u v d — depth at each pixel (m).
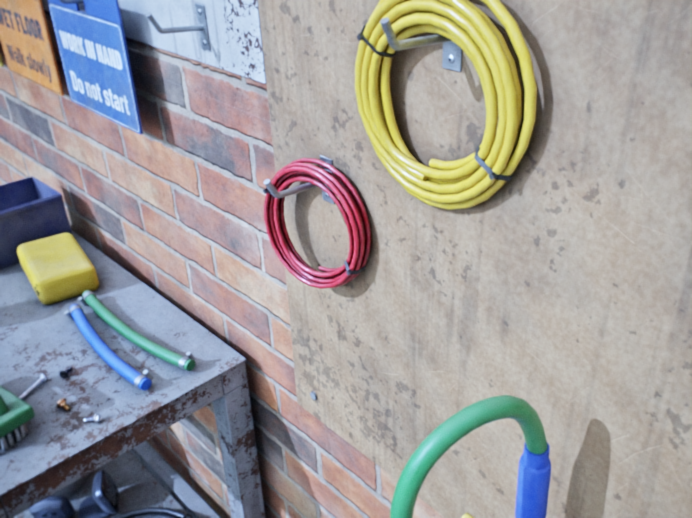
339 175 0.784
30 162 1.692
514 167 0.595
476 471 0.828
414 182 0.679
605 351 0.620
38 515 1.529
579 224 0.588
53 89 1.274
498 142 0.581
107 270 1.438
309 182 0.805
